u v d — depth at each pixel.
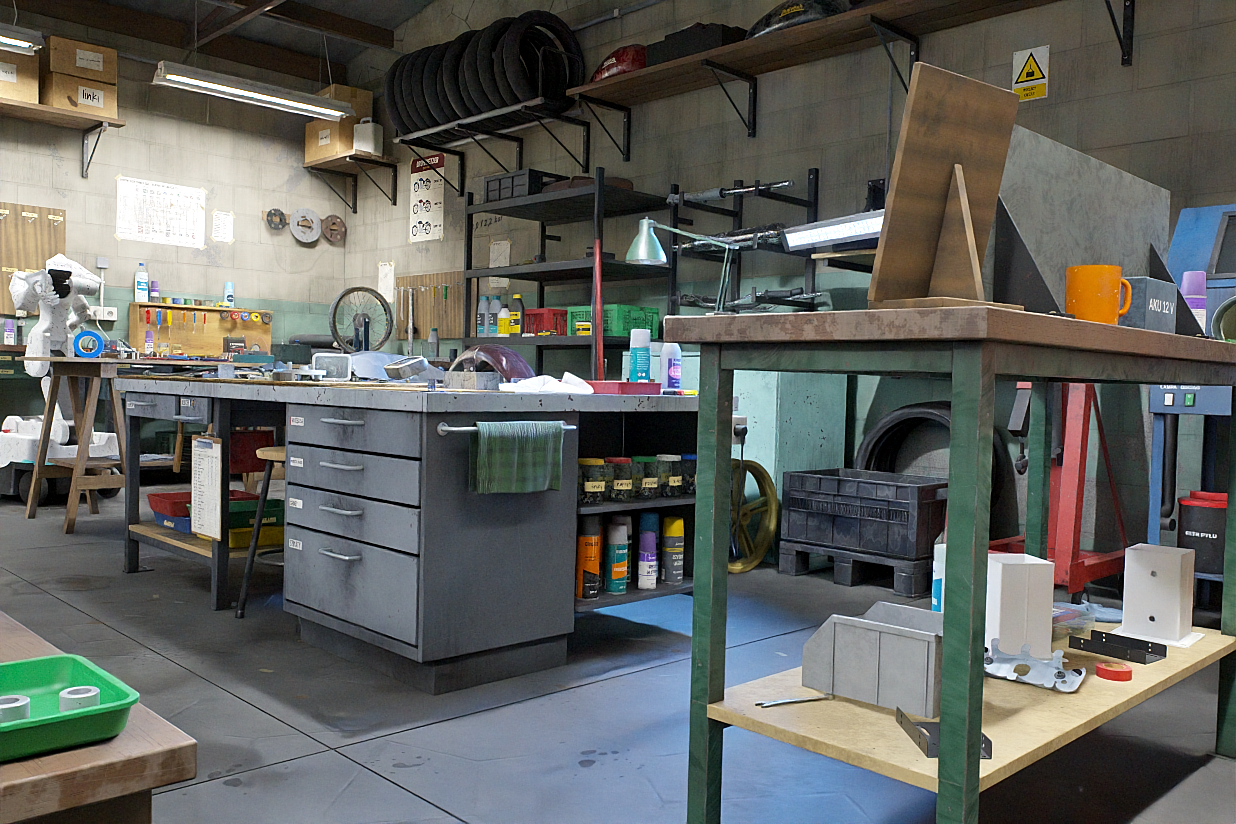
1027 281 1.522
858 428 4.775
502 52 5.783
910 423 4.463
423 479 2.377
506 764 2.014
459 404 2.399
